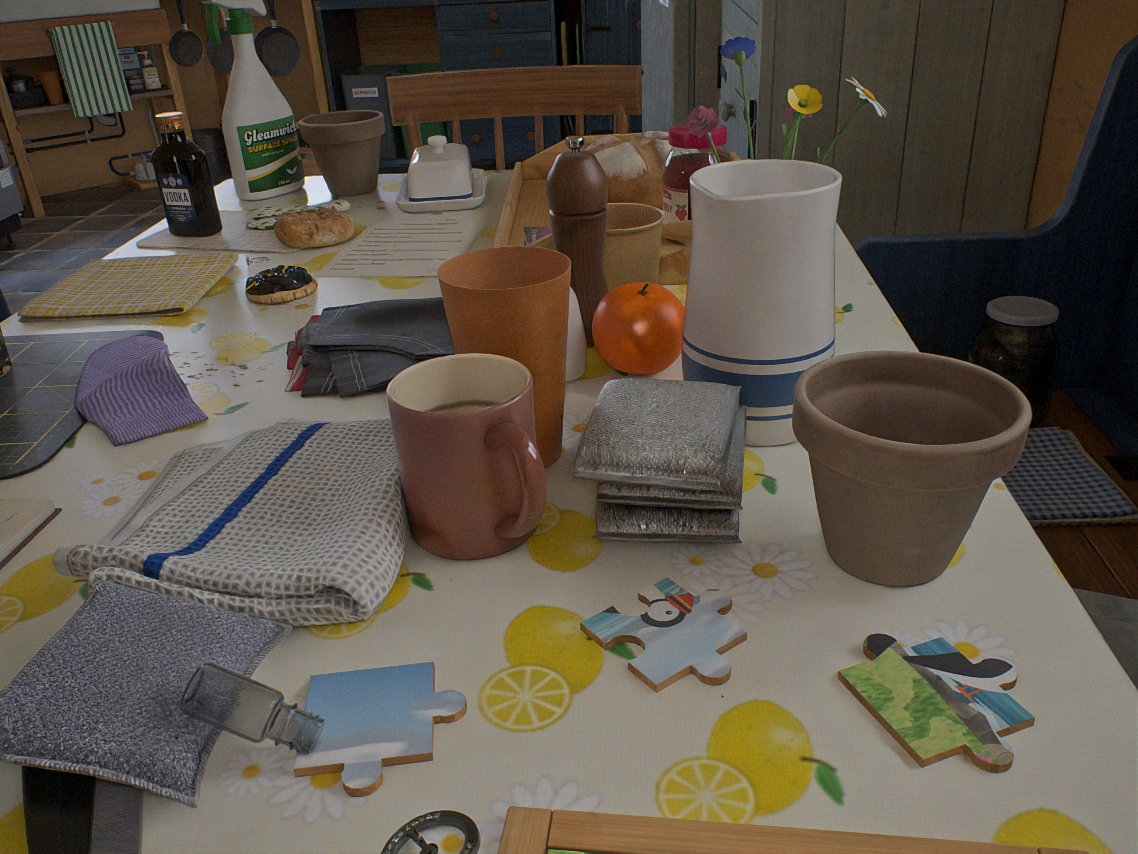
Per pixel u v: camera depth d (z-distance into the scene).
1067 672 0.450
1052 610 0.489
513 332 0.576
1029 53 1.589
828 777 0.402
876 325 0.830
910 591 0.508
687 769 0.410
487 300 0.565
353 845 0.384
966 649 0.466
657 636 0.478
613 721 0.436
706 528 0.543
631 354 0.731
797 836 0.367
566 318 0.602
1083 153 1.259
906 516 0.473
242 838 0.390
